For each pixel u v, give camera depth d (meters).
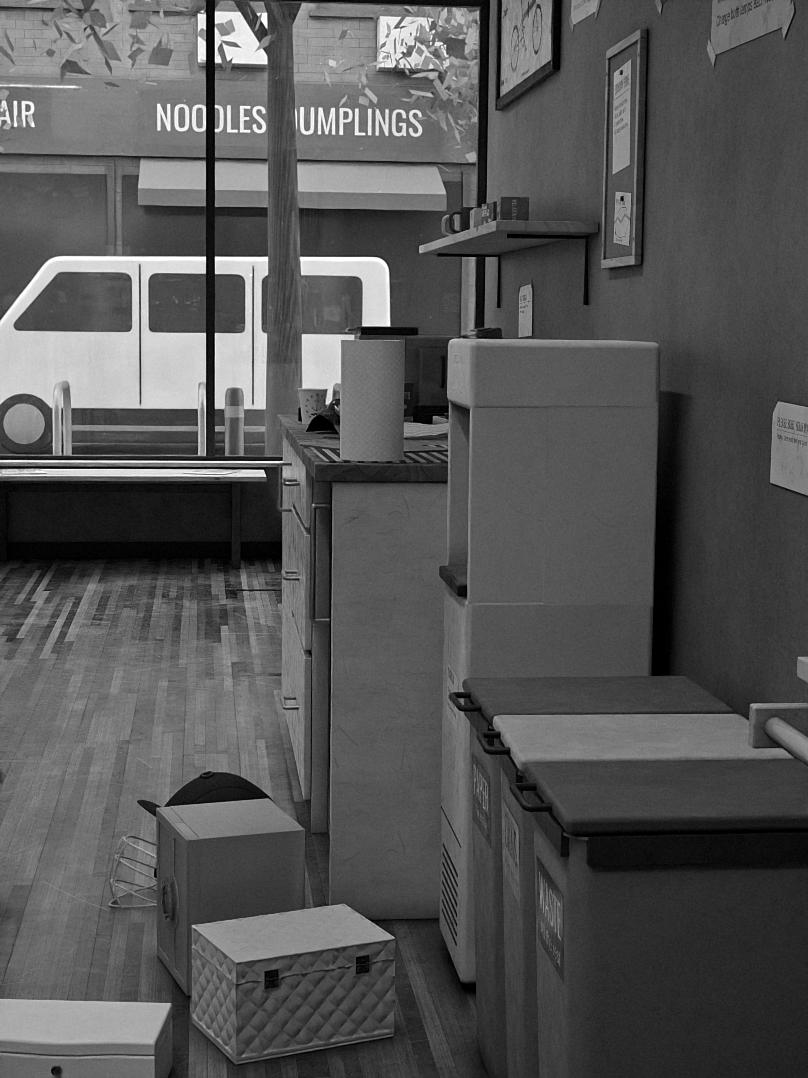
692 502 3.177
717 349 3.022
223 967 2.988
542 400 3.169
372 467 3.564
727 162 2.964
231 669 6.290
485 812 2.845
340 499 3.572
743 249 2.876
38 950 3.477
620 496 3.203
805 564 2.581
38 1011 2.889
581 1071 2.216
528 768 2.404
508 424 3.169
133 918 3.669
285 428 4.824
